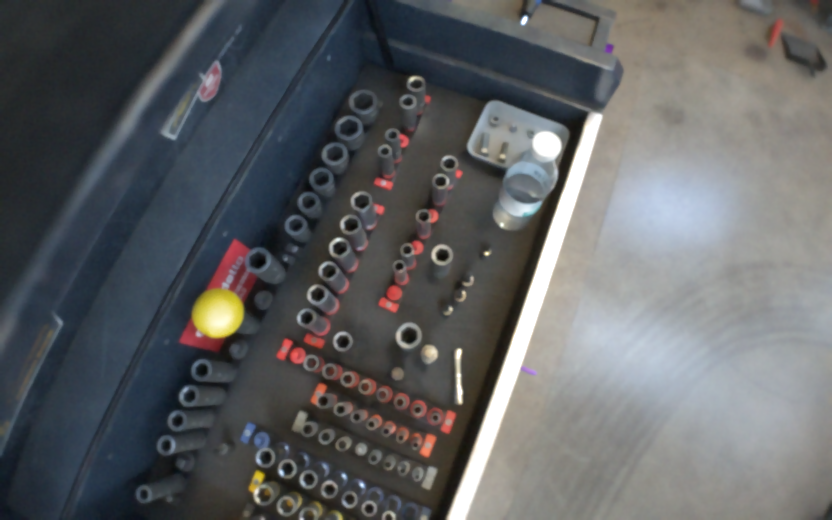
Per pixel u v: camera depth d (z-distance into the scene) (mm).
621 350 1569
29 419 419
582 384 1535
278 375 621
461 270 667
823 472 1403
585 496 1419
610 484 1429
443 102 760
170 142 489
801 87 1942
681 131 1853
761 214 1730
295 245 675
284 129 604
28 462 421
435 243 681
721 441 1461
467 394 611
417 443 564
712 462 1439
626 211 1737
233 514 563
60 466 433
